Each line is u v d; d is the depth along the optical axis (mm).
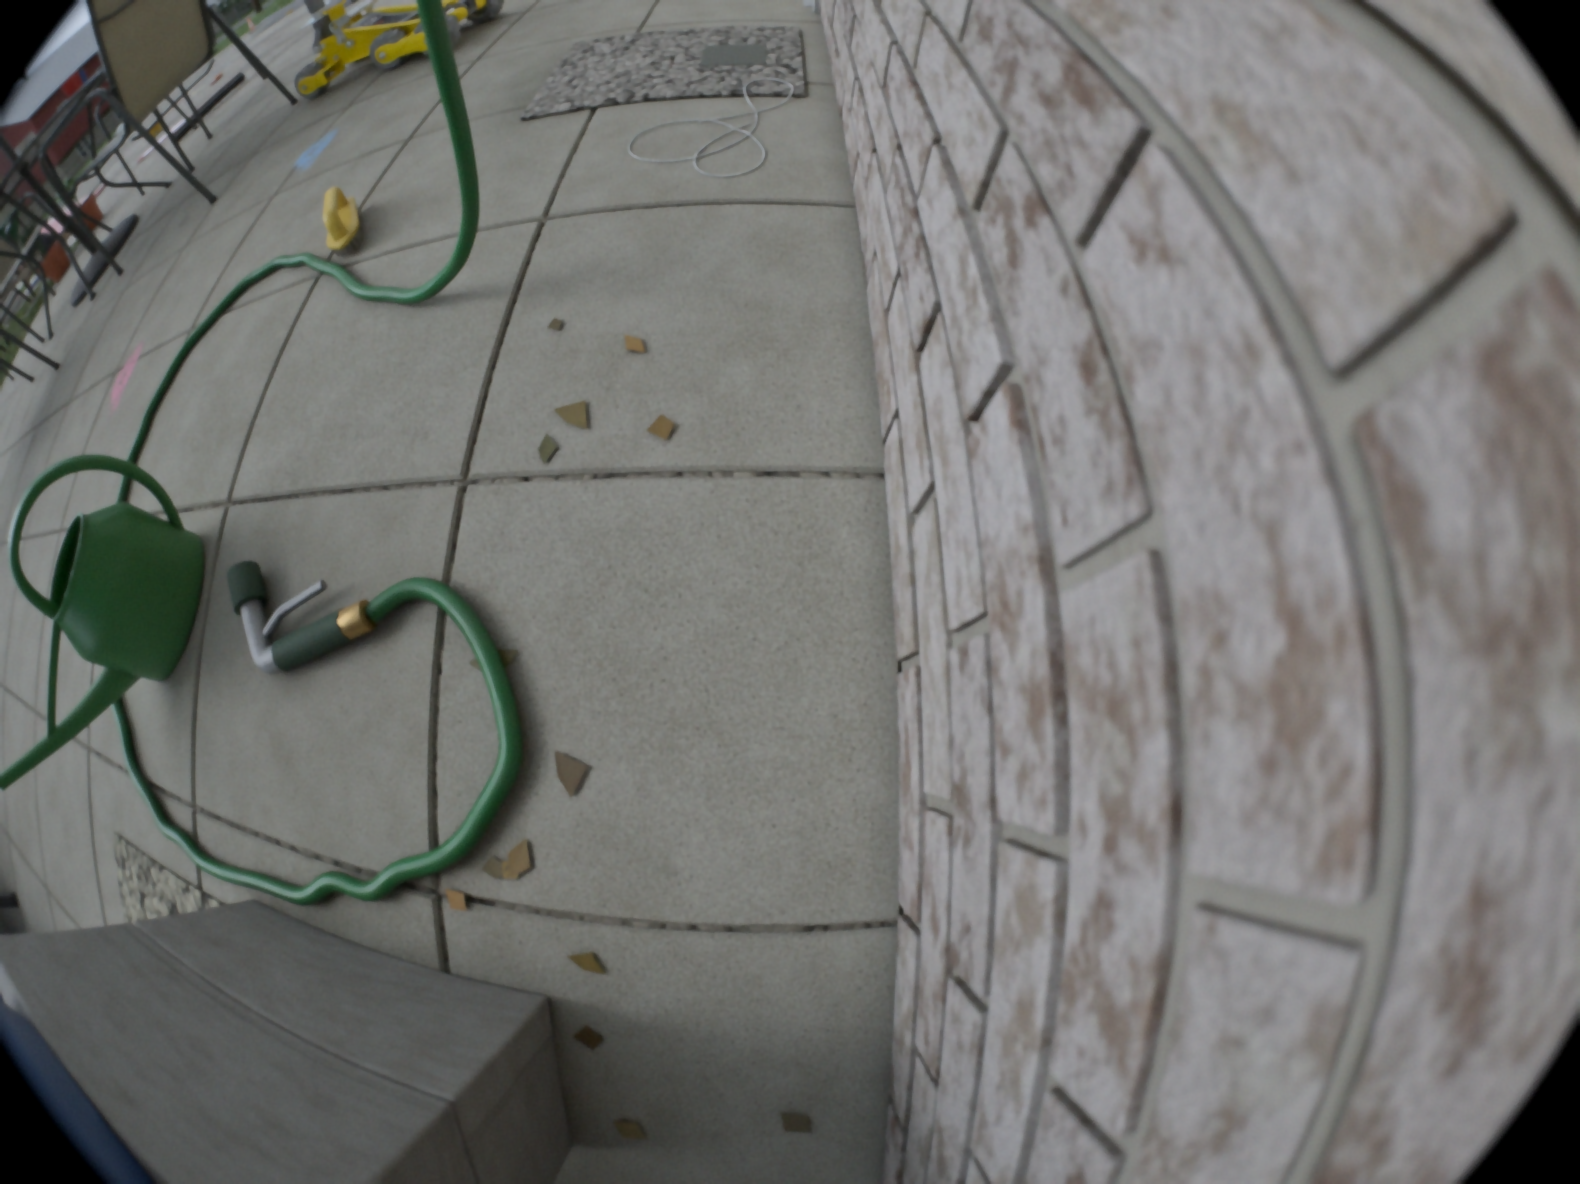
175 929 217
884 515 505
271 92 982
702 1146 334
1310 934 63
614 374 537
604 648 464
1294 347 81
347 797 410
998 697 243
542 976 380
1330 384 72
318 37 689
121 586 315
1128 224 124
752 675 463
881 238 469
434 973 360
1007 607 237
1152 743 131
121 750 379
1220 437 104
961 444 301
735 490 506
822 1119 348
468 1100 206
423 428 516
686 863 418
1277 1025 60
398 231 614
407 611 464
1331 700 70
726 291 571
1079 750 171
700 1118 345
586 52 768
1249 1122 51
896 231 408
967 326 272
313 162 714
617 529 493
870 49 419
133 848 335
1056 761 189
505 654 455
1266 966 71
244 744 411
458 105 314
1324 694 72
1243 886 90
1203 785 106
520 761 424
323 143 737
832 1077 363
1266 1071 55
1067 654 185
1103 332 161
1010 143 195
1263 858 80
